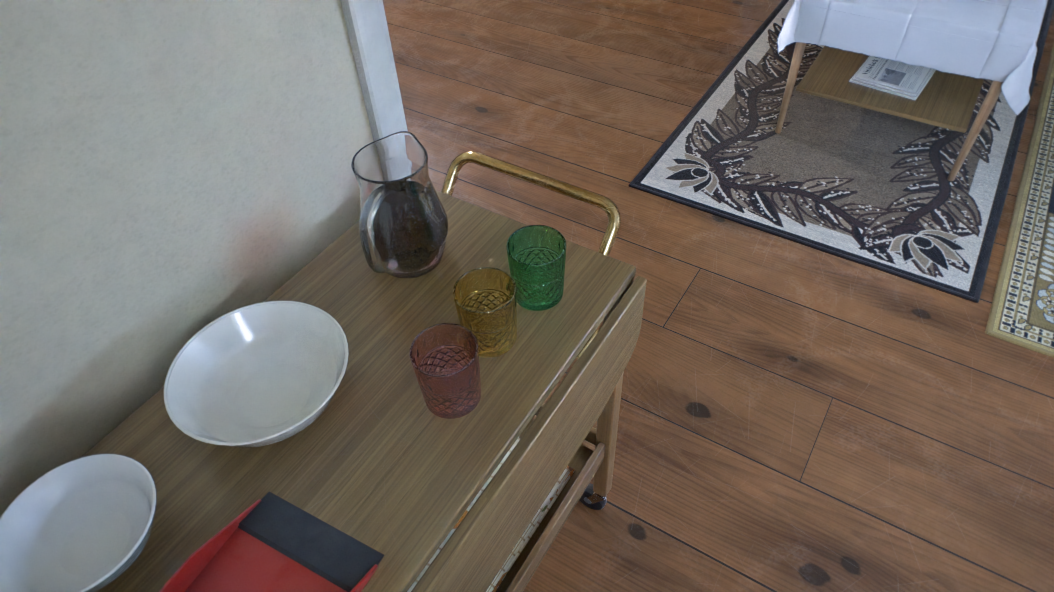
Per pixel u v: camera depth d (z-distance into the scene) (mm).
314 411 724
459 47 2845
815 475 1480
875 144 2272
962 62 1882
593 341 874
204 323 940
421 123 2469
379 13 983
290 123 940
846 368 1669
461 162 1078
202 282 912
